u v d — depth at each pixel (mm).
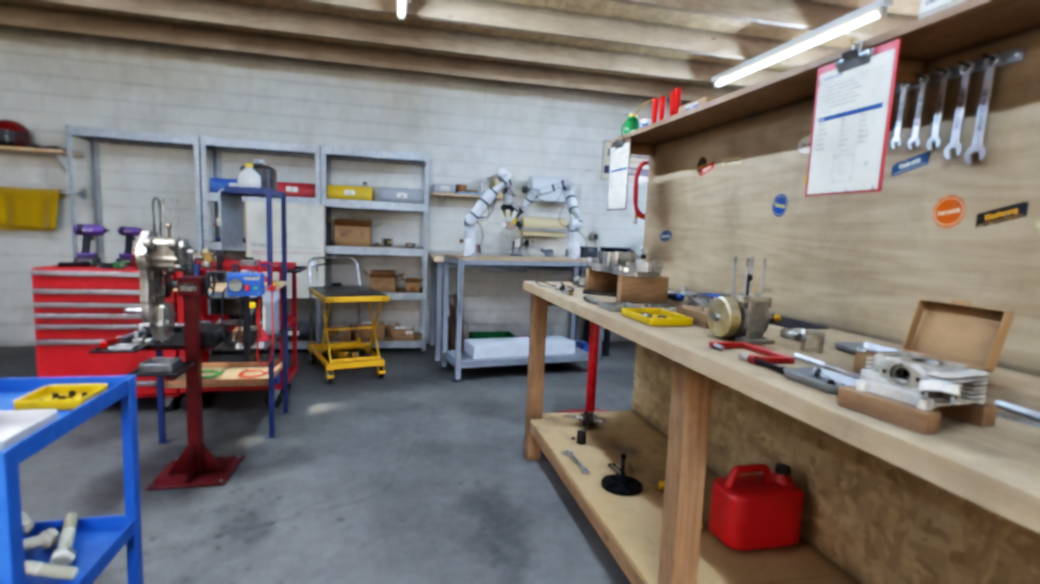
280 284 3031
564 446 2397
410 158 4794
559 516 2234
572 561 1934
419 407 3508
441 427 3173
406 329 5005
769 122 1911
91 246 4669
